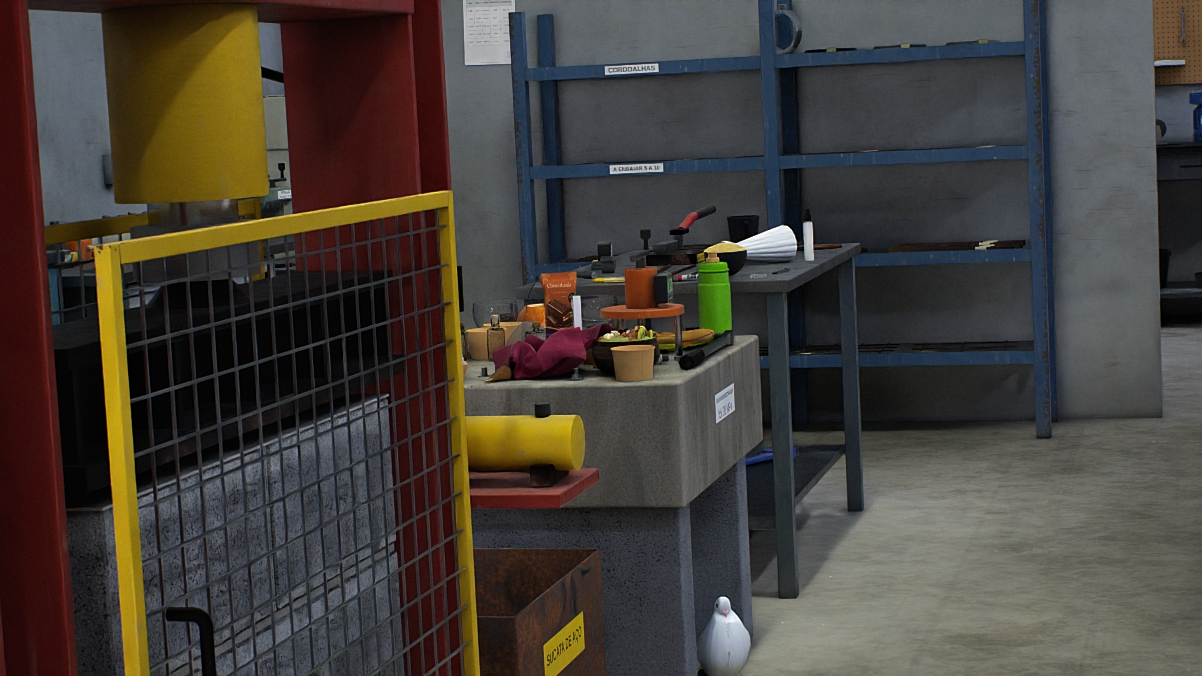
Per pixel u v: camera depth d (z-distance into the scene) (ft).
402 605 9.968
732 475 16.801
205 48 7.928
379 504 9.375
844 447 22.160
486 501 10.302
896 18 27.486
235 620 7.423
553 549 14.011
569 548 13.996
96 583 7.049
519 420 10.536
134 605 6.695
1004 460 24.728
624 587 15.044
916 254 26.262
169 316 7.788
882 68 27.597
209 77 7.941
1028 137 25.782
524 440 10.470
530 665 12.440
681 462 14.612
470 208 29.133
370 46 9.714
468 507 9.749
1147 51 26.785
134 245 6.739
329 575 8.822
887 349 27.230
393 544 9.555
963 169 27.486
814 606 18.170
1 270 6.571
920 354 26.381
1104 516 21.290
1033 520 21.269
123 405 6.647
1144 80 26.831
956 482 23.510
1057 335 27.425
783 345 18.258
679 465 14.615
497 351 15.318
